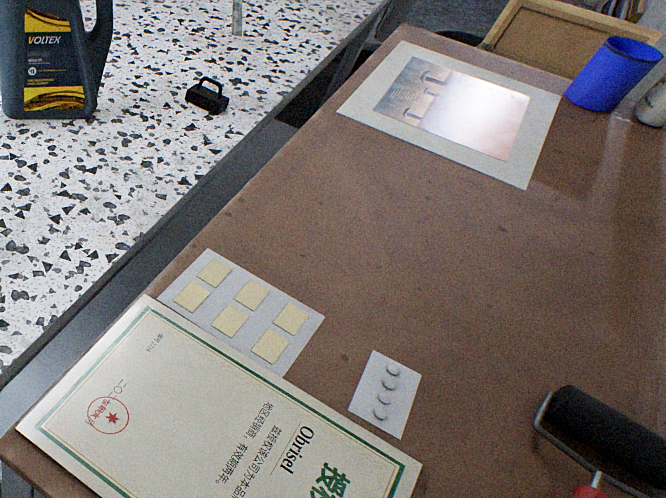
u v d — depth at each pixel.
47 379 1.264
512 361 0.580
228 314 0.590
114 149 0.997
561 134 0.883
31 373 1.271
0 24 0.908
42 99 1.009
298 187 0.743
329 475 0.477
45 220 0.864
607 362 0.588
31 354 0.734
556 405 0.514
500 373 0.568
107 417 0.497
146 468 0.469
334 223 0.701
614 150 0.863
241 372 0.539
